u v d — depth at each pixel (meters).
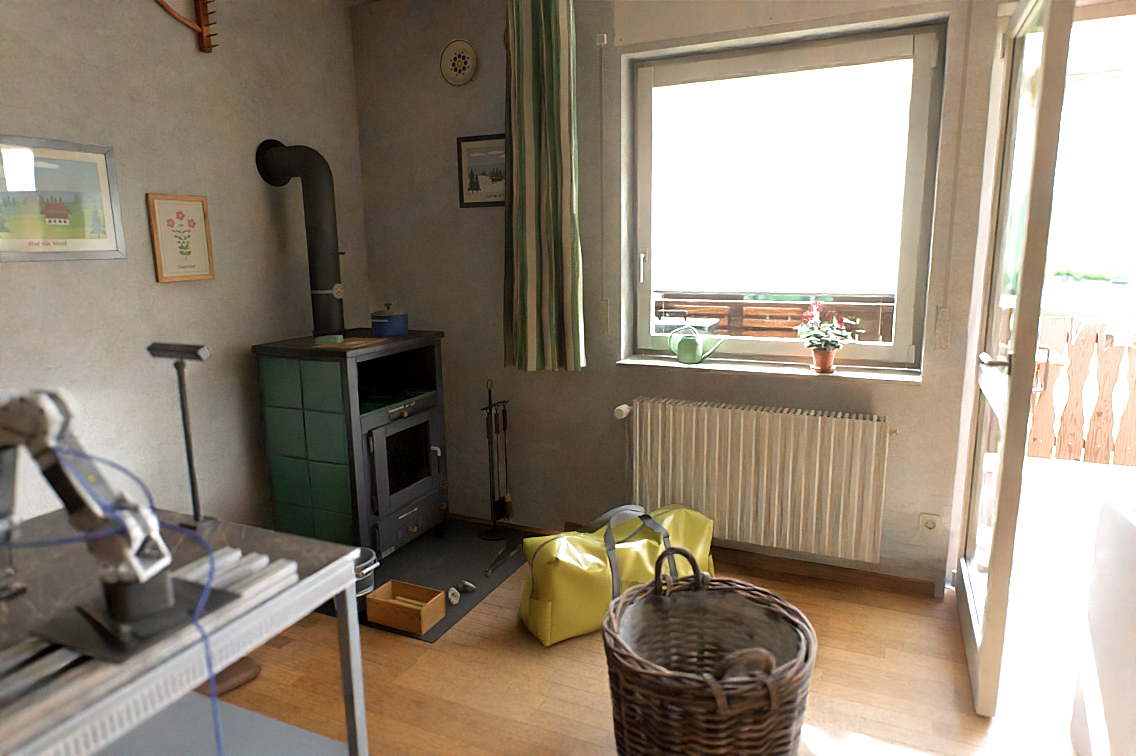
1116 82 3.746
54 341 2.294
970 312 2.665
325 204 2.939
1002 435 1.938
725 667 1.547
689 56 2.929
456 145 3.294
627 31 2.861
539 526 3.476
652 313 3.152
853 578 2.861
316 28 3.221
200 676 1.159
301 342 2.916
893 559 2.798
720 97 2.865
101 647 1.098
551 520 3.440
